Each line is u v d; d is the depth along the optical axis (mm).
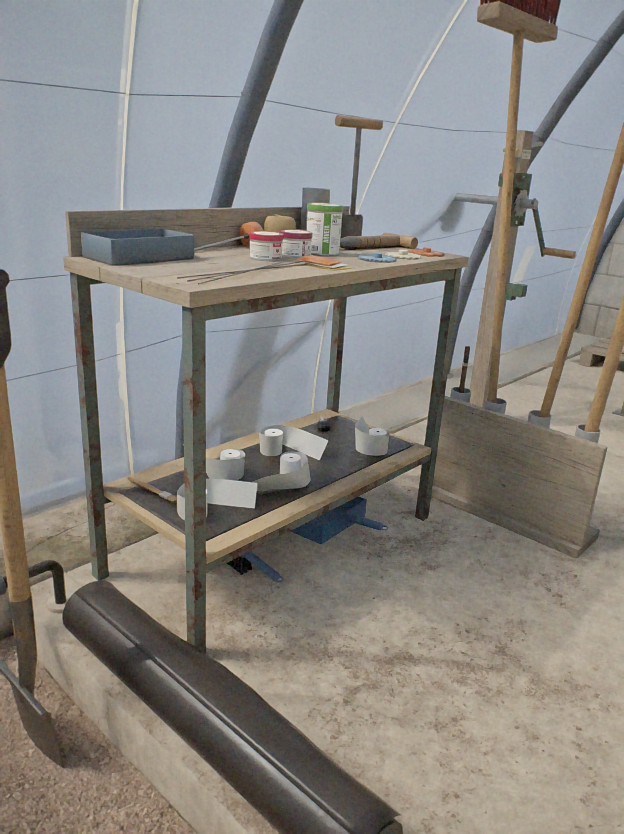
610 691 1385
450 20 1883
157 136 1543
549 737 1264
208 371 2170
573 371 3581
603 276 4248
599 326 4337
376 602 1617
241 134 1660
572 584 1736
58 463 1874
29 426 1760
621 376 3546
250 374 2319
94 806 1206
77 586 1608
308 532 1858
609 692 1383
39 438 1798
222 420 2310
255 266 1386
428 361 3235
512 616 1598
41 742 1286
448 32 1918
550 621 1589
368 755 1202
